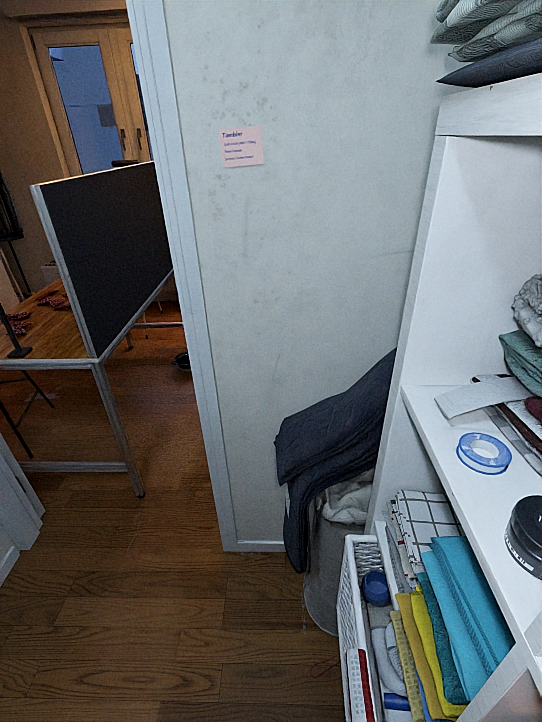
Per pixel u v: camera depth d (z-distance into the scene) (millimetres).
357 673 574
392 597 640
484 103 323
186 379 2553
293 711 1065
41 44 2790
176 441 2033
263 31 634
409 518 645
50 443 2055
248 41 641
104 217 1337
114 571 1430
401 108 687
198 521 1604
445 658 444
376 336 948
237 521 1391
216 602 1322
